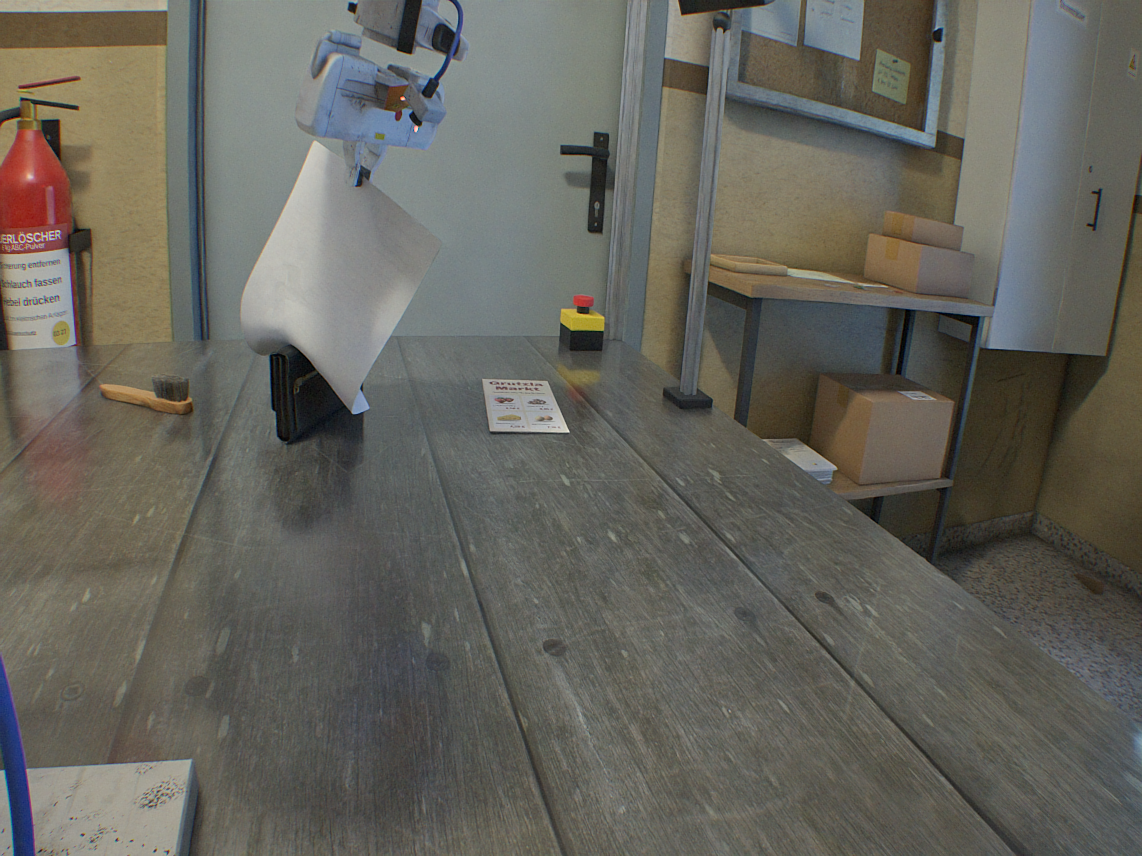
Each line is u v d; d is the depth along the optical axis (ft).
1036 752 1.337
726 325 6.047
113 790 0.972
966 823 1.168
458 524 2.087
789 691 1.516
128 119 3.899
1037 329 6.702
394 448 2.564
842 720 1.434
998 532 8.553
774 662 1.611
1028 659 1.657
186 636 1.446
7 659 1.250
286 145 4.655
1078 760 1.309
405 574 1.807
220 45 4.278
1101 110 6.261
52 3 3.501
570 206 5.591
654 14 5.012
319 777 1.164
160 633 1.437
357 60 2.125
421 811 1.134
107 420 2.517
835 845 1.130
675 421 3.158
